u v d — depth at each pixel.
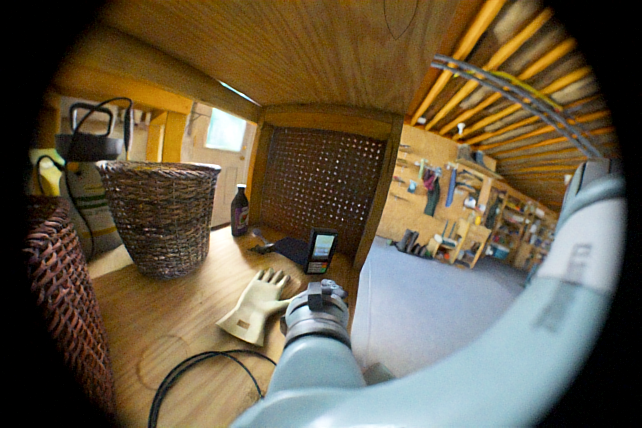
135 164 0.206
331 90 0.342
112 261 0.148
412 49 0.131
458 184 1.940
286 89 0.366
